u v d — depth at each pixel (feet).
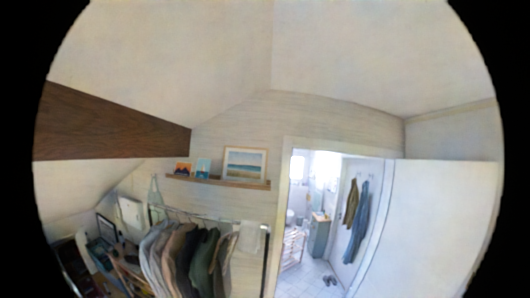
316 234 8.110
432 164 1.851
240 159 3.178
